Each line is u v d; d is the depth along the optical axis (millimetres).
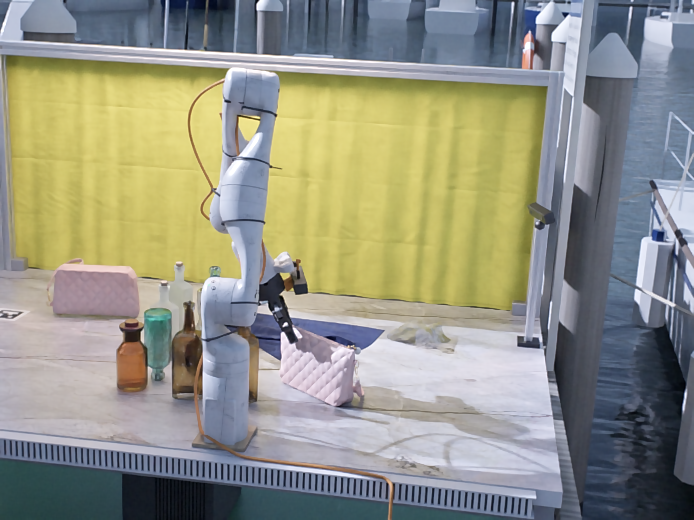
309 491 1870
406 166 2841
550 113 2686
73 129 2967
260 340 2539
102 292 2631
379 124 2818
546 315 4815
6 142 2967
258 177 1886
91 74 2915
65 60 2911
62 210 3041
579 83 3990
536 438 2043
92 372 2284
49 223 3051
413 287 2922
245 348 1906
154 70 2879
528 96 2731
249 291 1860
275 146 2885
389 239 2896
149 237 3026
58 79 2931
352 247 2932
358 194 2886
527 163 2775
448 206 2846
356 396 2214
